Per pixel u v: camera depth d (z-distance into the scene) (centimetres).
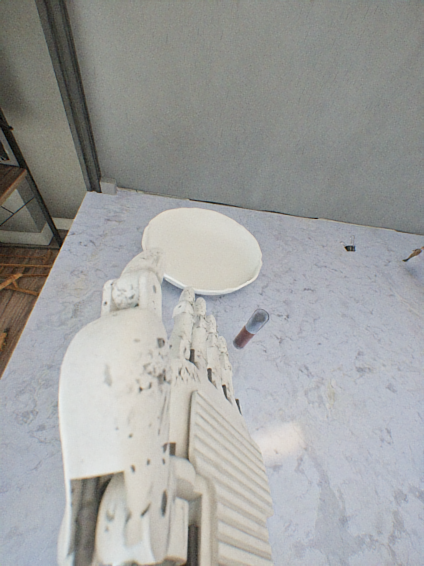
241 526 6.8
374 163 54.9
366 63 38.2
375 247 64.1
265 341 32.5
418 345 40.8
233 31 32.7
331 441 25.7
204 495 6.2
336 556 19.5
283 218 60.8
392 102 44.1
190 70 35.3
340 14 32.7
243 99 39.9
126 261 35.6
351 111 43.8
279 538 19.3
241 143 46.0
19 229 109.3
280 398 27.5
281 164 50.7
